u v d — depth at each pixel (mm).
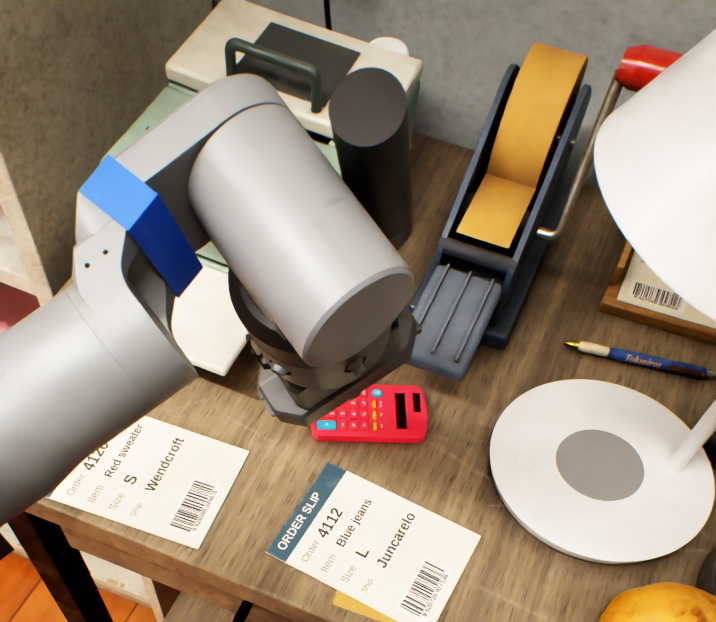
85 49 716
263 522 644
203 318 682
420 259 815
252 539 635
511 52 837
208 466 666
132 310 350
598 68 819
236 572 619
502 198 718
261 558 627
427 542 643
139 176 356
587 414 704
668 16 766
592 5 781
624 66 624
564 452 680
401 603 613
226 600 732
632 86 630
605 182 432
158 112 707
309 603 609
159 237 373
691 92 406
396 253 358
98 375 354
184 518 638
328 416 692
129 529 632
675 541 643
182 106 360
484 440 703
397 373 736
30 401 351
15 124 666
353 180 376
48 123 701
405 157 372
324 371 461
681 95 410
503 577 633
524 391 735
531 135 700
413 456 689
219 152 356
